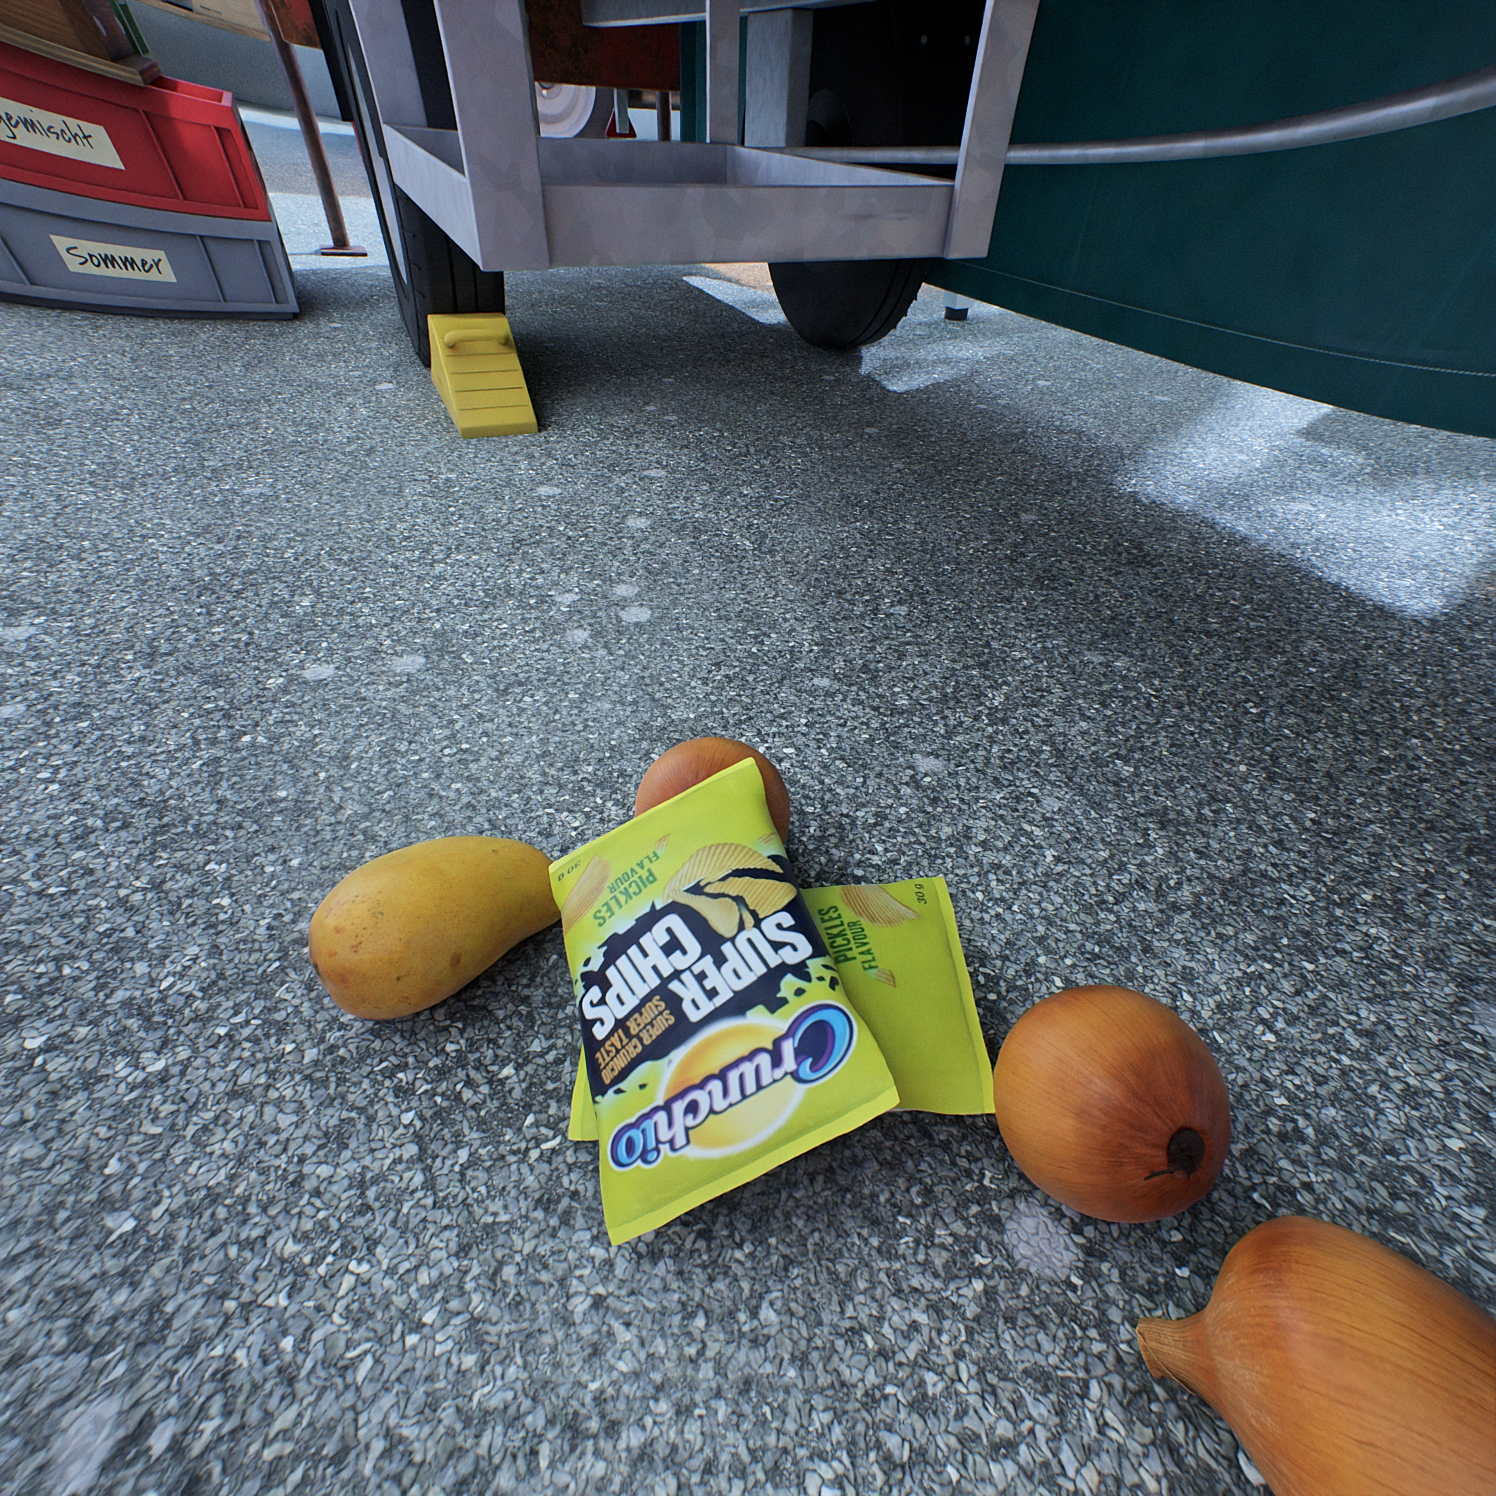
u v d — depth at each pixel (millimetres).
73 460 851
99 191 1231
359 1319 279
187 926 401
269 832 452
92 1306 286
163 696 547
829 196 335
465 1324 278
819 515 831
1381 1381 222
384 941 323
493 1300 283
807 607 678
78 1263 295
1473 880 458
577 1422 260
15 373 1037
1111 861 458
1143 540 804
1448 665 634
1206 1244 307
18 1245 301
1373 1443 219
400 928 326
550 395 1117
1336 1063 367
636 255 319
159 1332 280
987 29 323
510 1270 290
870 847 458
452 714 543
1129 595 712
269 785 482
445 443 951
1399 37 763
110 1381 273
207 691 553
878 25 1086
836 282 1262
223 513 775
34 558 686
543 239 300
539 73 1803
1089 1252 302
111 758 496
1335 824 489
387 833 455
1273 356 859
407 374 1164
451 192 321
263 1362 272
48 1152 322
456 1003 372
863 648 629
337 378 1132
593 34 1806
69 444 883
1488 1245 318
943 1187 317
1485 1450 216
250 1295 285
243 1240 297
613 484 876
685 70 1931
